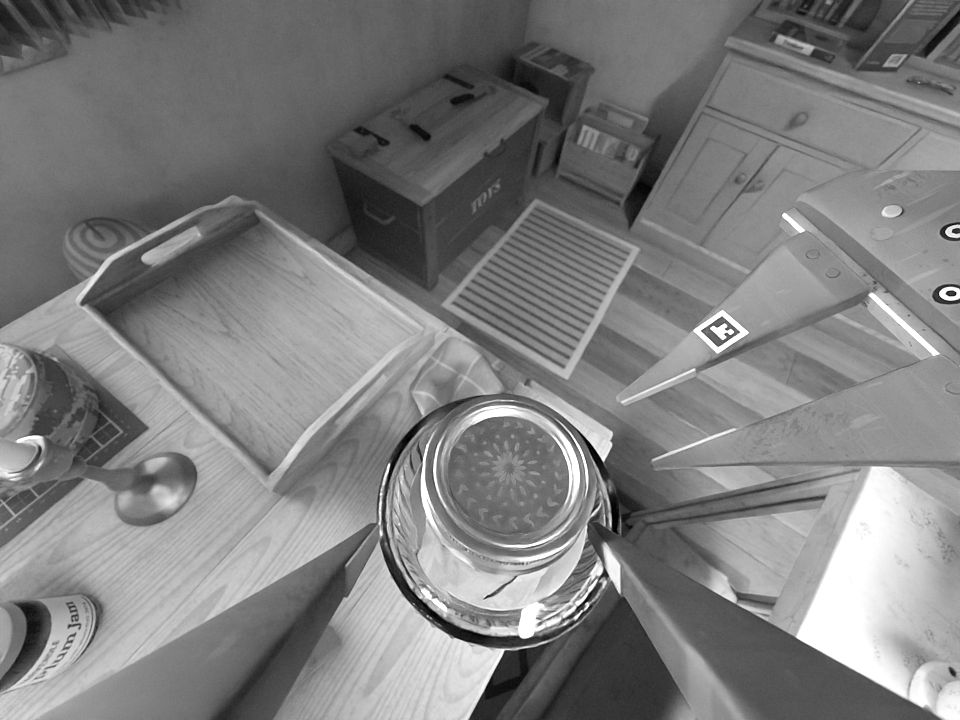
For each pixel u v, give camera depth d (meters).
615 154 1.868
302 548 0.446
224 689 0.073
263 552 0.441
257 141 1.103
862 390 0.144
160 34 0.816
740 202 1.489
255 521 0.456
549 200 1.944
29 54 0.676
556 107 2.074
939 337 0.142
